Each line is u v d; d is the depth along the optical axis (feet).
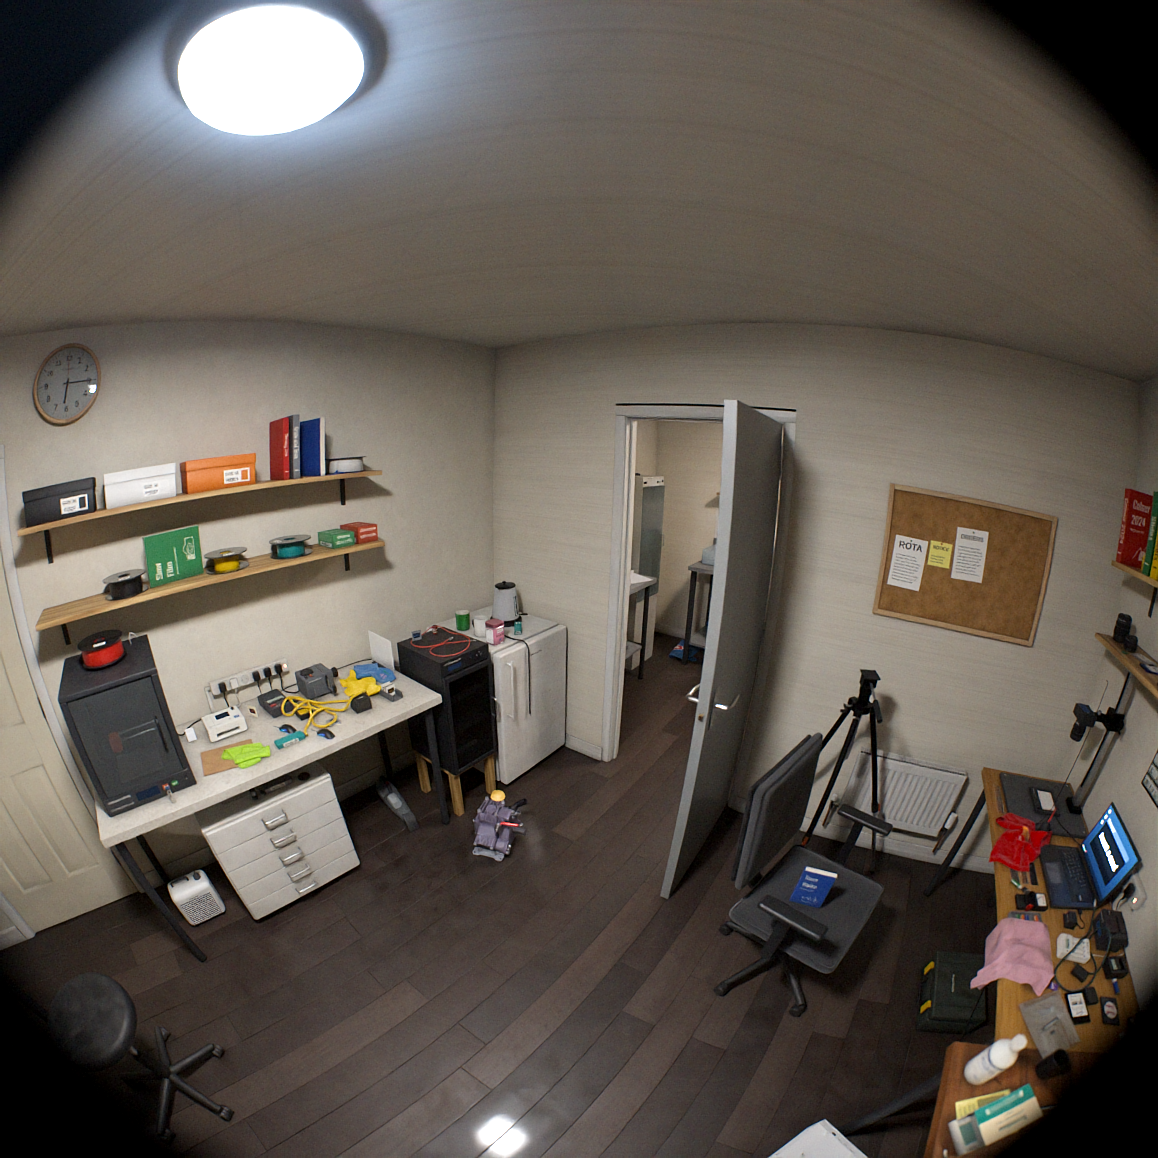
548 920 5.457
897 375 4.966
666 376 6.949
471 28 0.979
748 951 4.745
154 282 2.657
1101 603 3.608
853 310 4.519
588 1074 3.118
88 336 2.877
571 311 6.177
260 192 1.983
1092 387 3.151
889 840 6.011
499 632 7.907
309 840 5.094
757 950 4.737
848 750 5.335
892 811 5.724
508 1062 3.227
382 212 2.789
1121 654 2.625
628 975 4.545
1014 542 4.391
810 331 5.513
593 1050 3.447
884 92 1.027
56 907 2.513
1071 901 1.981
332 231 2.932
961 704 5.186
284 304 4.511
